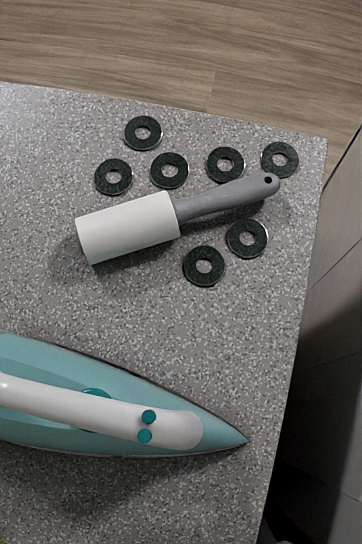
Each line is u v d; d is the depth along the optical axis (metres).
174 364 0.618
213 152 0.669
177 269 0.642
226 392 0.611
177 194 0.661
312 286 1.280
